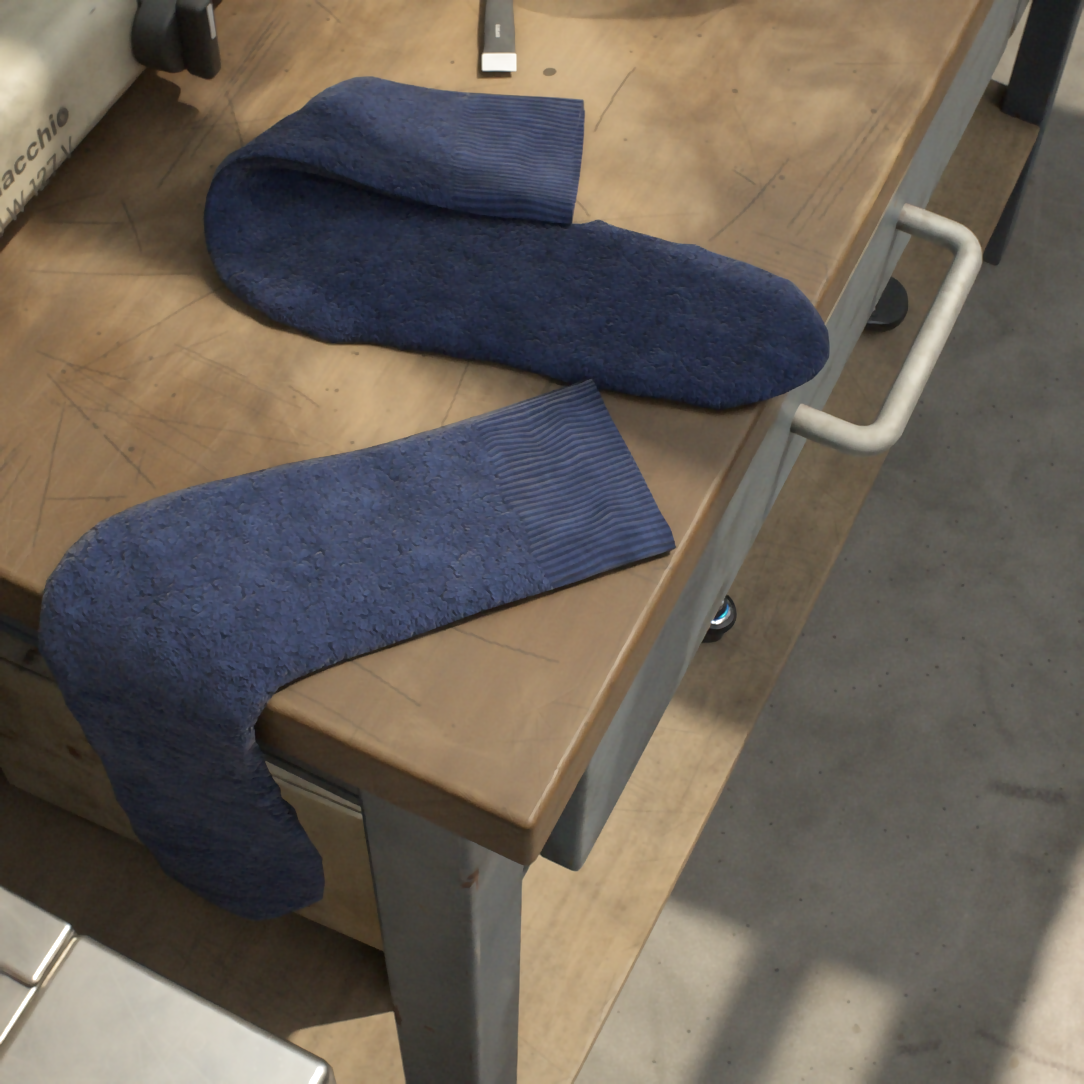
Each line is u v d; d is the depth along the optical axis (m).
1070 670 1.531
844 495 1.393
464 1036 0.731
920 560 1.588
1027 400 1.681
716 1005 1.376
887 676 1.527
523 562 0.538
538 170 0.617
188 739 0.538
